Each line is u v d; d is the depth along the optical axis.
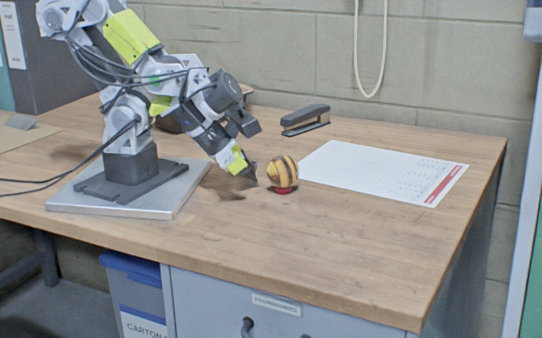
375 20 1.399
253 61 1.586
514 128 1.339
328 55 1.483
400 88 1.428
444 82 1.376
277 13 1.507
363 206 1.073
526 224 0.885
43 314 2.098
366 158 1.266
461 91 1.365
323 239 0.974
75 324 2.042
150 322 1.427
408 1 1.350
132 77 0.992
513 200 1.396
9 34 1.538
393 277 0.870
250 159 1.284
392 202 1.083
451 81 1.367
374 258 0.917
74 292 2.212
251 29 1.556
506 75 1.309
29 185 1.200
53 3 1.028
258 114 1.552
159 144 1.382
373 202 1.085
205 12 1.601
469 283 1.237
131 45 1.029
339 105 1.516
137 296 1.414
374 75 1.446
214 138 1.023
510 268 1.456
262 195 1.126
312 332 0.934
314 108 1.427
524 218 0.884
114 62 1.039
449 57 1.351
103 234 1.018
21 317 2.086
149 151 1.132
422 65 1.385
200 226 1.026
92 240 1.037
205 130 1.012
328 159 1.268
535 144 0.841
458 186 1.133
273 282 0.882
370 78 1.454
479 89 1.345
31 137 1.443
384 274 0.878
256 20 1.540
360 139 1.369
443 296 0.974
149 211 1.049
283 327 0.958
